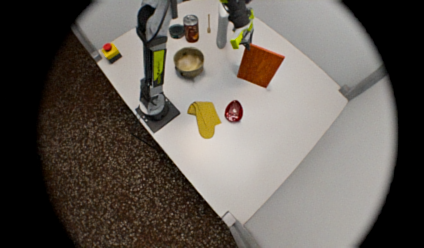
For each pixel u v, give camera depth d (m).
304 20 0.698
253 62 0.630
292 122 0.701
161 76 0.473
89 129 1.513
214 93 0.722
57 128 1.493
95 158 1.434
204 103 0.685
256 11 0.865
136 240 1.255
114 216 1.299
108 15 0.667
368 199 0.223
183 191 1.400
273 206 0.511
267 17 0.841
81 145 1.461
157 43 0.365
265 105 0.719
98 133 1.507
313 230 0.278
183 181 1.425
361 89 0.662
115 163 1.434
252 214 0.582
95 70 1.721
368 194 0.231
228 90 0.731
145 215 1.322
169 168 1.452
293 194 0.470
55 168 1.372
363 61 0.603
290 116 0.710
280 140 0.674
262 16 0.860
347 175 0.327
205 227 1.323
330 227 0.249
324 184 0.378
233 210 0.583
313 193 0.386
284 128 0.691
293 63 0.802
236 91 0.732
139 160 1.457
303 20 0.702
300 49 0.826
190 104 0.700
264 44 0.828
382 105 0.407
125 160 1.449
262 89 0.743
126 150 1.476
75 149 1.445
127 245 1.236
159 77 0.470
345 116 0.632
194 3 0.905
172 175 1.435
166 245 1.261
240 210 0.585
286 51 0.824
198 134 0.662
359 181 0.278
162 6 0.296
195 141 0.652
